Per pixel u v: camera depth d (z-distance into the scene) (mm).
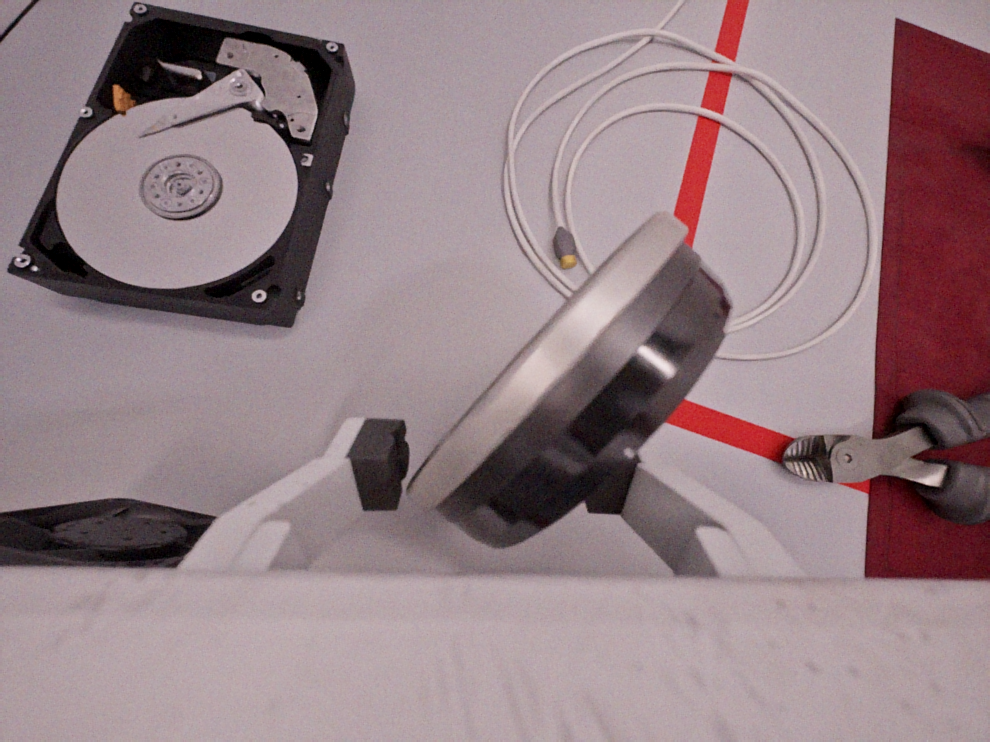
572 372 59
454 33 211
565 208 190
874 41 246
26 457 143
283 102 163
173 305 149
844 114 229
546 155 199
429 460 68
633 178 201
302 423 156
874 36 248
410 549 149
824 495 172
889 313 198
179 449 149
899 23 252
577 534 157
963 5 265
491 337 173
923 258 208
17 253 159
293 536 61
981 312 204
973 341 199
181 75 173
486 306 176
